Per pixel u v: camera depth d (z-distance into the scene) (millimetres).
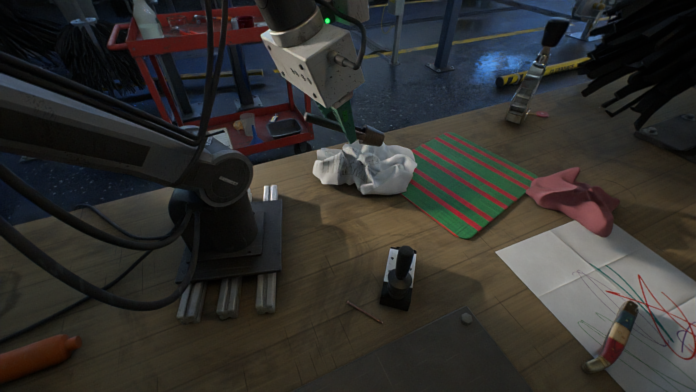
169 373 312
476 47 3788
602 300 371
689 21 424
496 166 564
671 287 384
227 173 303
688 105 750
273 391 301
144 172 253
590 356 325
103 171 1968
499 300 372
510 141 630
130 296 374
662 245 434
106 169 236
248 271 371
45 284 386
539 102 759
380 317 356
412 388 295
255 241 400
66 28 2127
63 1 4211
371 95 2792
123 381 307
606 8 5346
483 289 383
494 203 492
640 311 361
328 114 436
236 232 367
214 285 386
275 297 374
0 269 402
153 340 336
